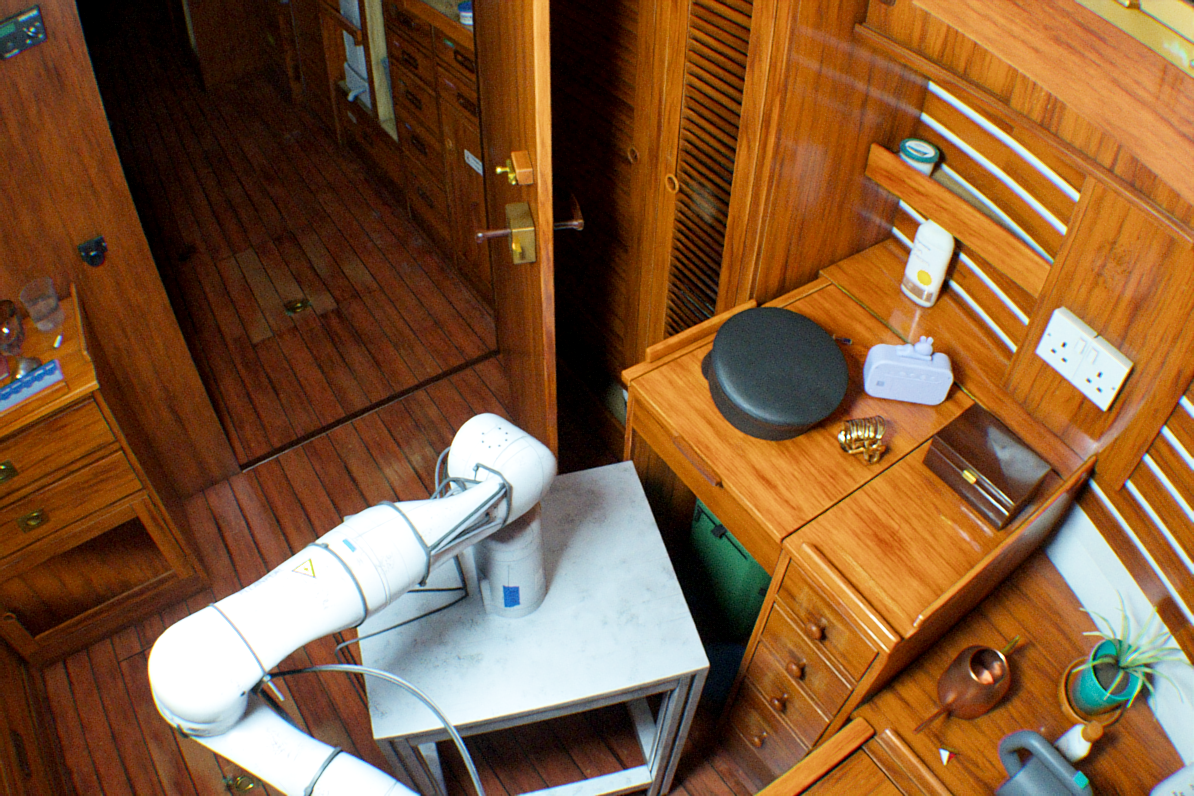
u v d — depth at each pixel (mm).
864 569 1059
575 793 1438
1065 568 1287
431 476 2111
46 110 1232
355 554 756
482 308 2544
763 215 1283
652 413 1294
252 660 652
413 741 1041
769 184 1241
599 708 1699
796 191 1292
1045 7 492
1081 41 473
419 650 1096
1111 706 1041
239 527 1985
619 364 1934
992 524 1098
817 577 1054
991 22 550
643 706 1562
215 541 1953
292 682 1711
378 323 2499
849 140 1285
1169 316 949
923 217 1451
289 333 2467
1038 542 1287
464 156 2225
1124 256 981
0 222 1298
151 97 3698
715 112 1323
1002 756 990
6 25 1066
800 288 1444
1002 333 1350
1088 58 473
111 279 1542
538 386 1422
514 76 1138
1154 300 963
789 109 1155
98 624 1696
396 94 2490
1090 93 484
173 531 1680
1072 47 483
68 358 1369
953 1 580
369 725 1653
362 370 2362
